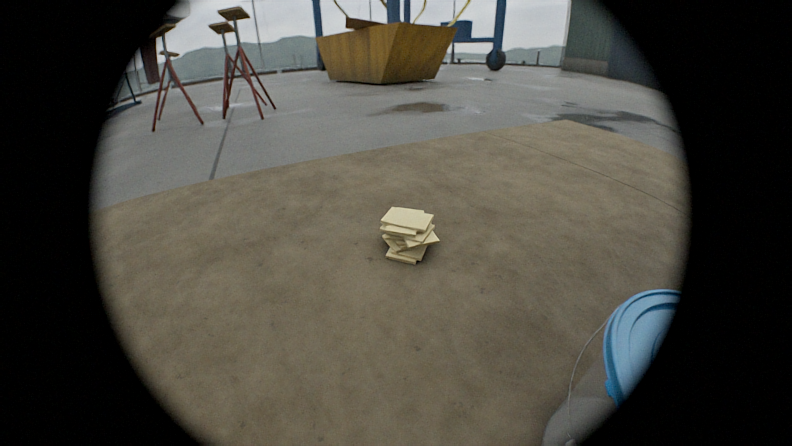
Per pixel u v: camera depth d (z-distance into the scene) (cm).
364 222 100.7
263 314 65.1
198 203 117.2
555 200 112.4
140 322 60.4
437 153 166.9
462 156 161.3
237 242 91.3
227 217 105.9
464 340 58.3
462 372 52.0
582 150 172.2
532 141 188.2
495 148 174.0
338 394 48.7
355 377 51.7
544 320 61.5
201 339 58.1
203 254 85.5
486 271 76.9
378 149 176.3
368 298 69.5
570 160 155.0
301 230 97.0
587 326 58.9
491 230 94.5
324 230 96.7
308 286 73.4
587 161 154.0
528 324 60.9
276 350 56.7
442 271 77.4
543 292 69.1
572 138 197.5
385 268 79.0
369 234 94.0
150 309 64.6
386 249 86.6
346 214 106.0
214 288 72.4
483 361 53.8
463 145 180.2
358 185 129.0
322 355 55.9
